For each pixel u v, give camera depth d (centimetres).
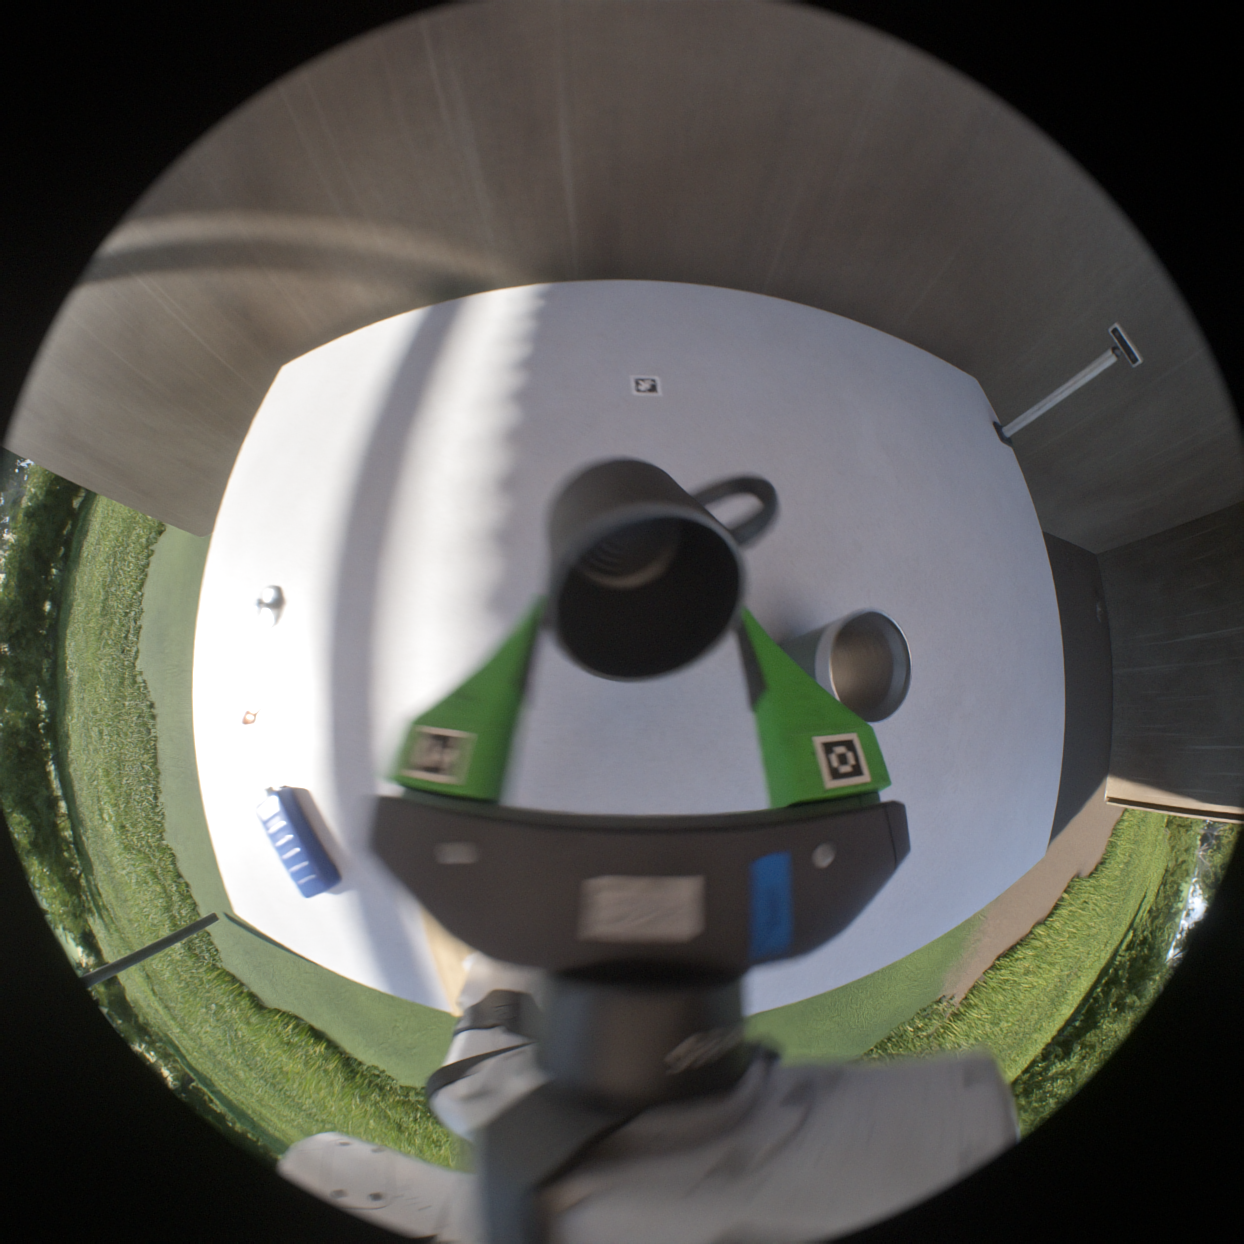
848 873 6.4
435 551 37.3
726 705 35.7
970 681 36.8
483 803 9.1
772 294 49.6
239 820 30.0
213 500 85.3
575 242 39.7
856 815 7.5
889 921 31.2
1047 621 39.1
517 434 39.8
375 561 37.0
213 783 30.5
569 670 35.8
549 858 7.1
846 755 9.3
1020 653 37.8
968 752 35.2
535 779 34.0
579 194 29.3
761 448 40.5
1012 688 36.8
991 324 33.5
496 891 6.4
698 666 36.2
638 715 35.3
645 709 35.4
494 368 41.7
